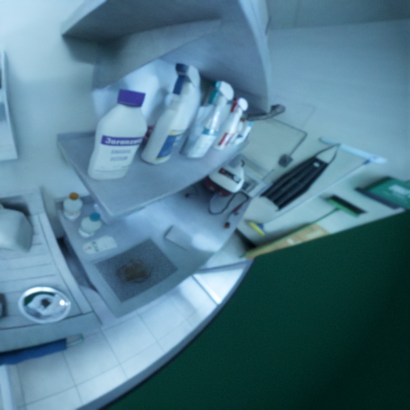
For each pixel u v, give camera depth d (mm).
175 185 226
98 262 377
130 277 303
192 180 239
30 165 413
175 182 234
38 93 281
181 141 437
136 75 317
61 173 484
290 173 449
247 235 761
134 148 195
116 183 231
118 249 433
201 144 276
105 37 192
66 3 136
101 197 200
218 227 456
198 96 456
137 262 365
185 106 209
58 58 237
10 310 157
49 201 587
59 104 316
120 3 66
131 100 144
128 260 378
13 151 269
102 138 179
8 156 273
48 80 267
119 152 193
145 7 65
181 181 236
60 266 354
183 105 206
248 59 87
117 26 133
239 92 312
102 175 226
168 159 314
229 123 333
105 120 169
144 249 418
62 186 539
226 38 68
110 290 258
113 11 87
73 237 488
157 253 392
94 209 634
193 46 136
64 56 237
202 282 432
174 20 76
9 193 452
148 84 348
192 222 522
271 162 671
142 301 198
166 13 67
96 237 490
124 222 562
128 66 198
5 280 273
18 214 377
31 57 219
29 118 315
